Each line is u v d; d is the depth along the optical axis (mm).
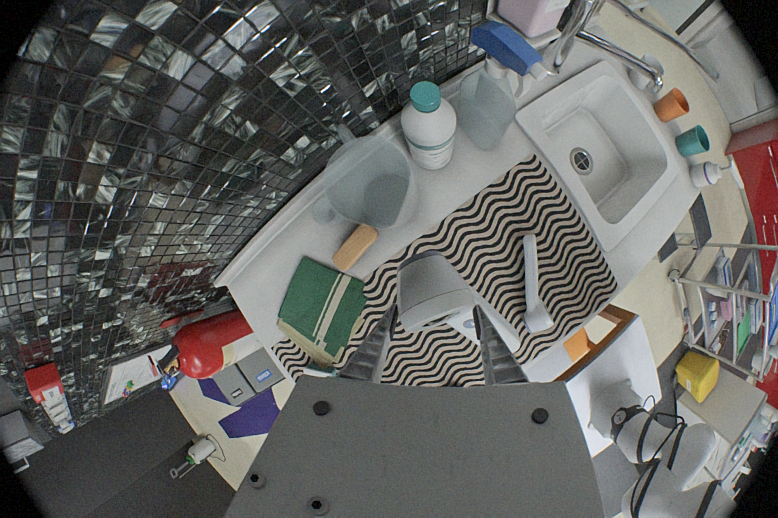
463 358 459
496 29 173
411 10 200
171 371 419
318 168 432
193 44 110
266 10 124
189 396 1847
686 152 281
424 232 456
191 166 225
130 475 875
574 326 410
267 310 534
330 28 181
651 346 1055
